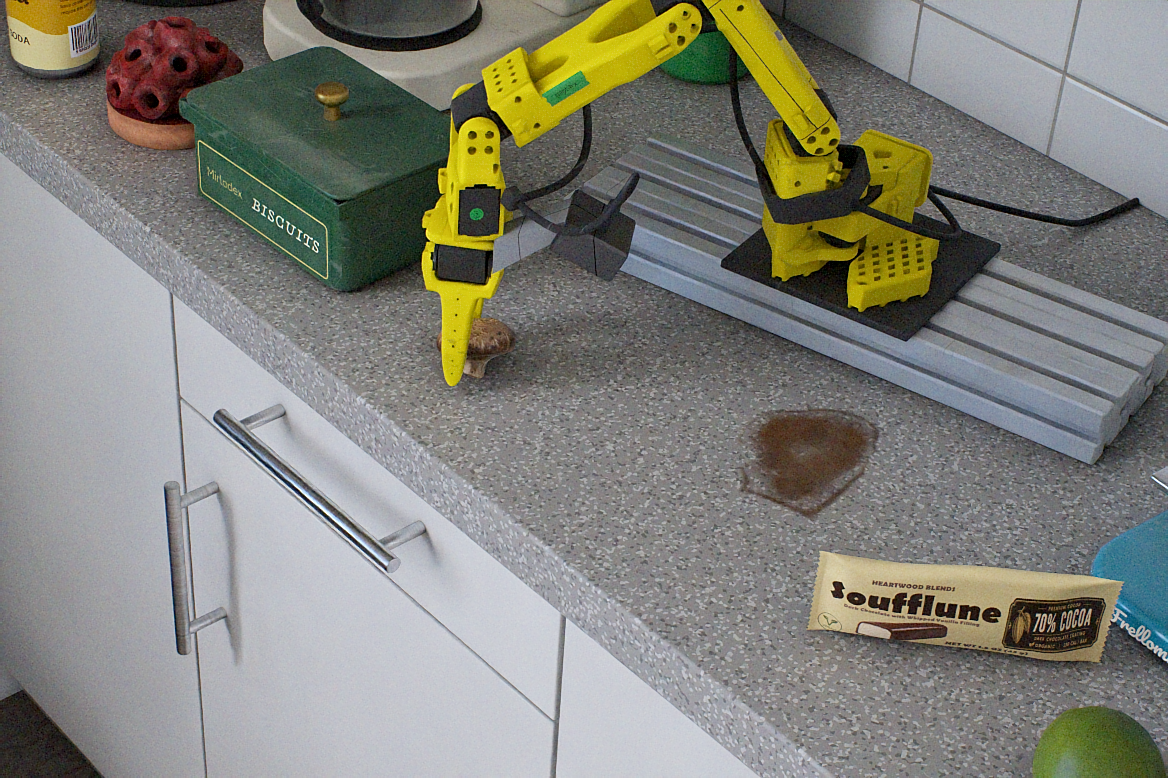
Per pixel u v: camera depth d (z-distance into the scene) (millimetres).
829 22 1734
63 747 2299
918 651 1161
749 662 1146
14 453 1930
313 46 1601
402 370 1343
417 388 1329
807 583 1201
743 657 1149
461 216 1261
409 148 1409
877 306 1348
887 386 1359
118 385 1694
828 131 1272
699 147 1511
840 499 1263
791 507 1254
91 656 1969
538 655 1343
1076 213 1545
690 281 1417
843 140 1613
